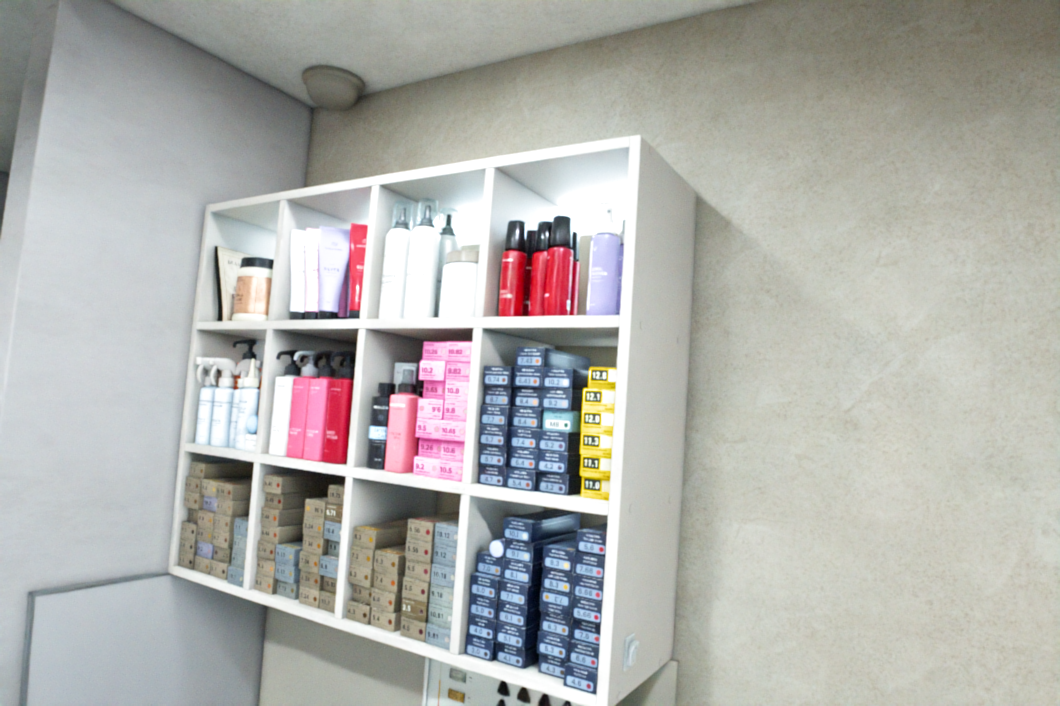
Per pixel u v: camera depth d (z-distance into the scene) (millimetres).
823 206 1061
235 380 1453
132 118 1314
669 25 1228
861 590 979
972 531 916
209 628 1468
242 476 1463
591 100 1296
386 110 1573
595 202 1211
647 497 991
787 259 1082
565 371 980
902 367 982
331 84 1495
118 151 1293
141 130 1330
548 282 1013
